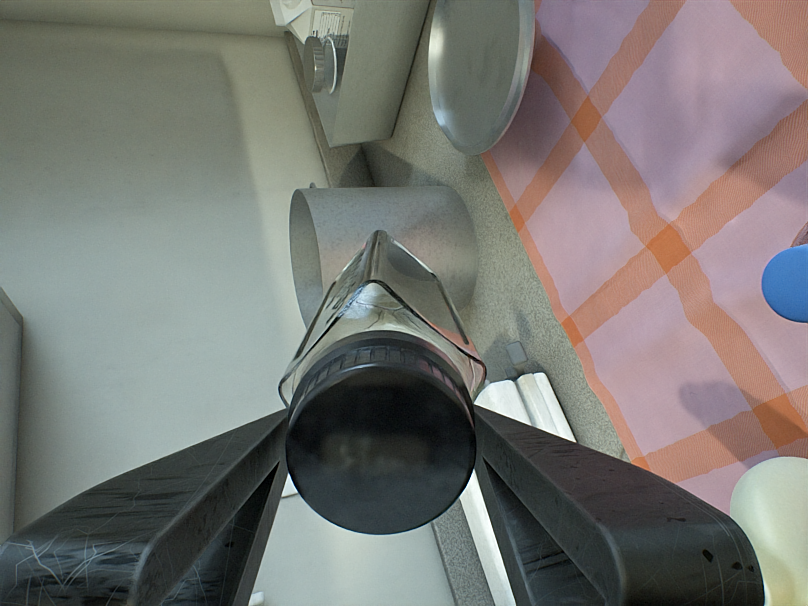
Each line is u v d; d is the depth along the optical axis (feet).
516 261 1.767
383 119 2.519
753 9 0.954
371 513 0.376
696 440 1.184
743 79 0.986
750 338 1.036
